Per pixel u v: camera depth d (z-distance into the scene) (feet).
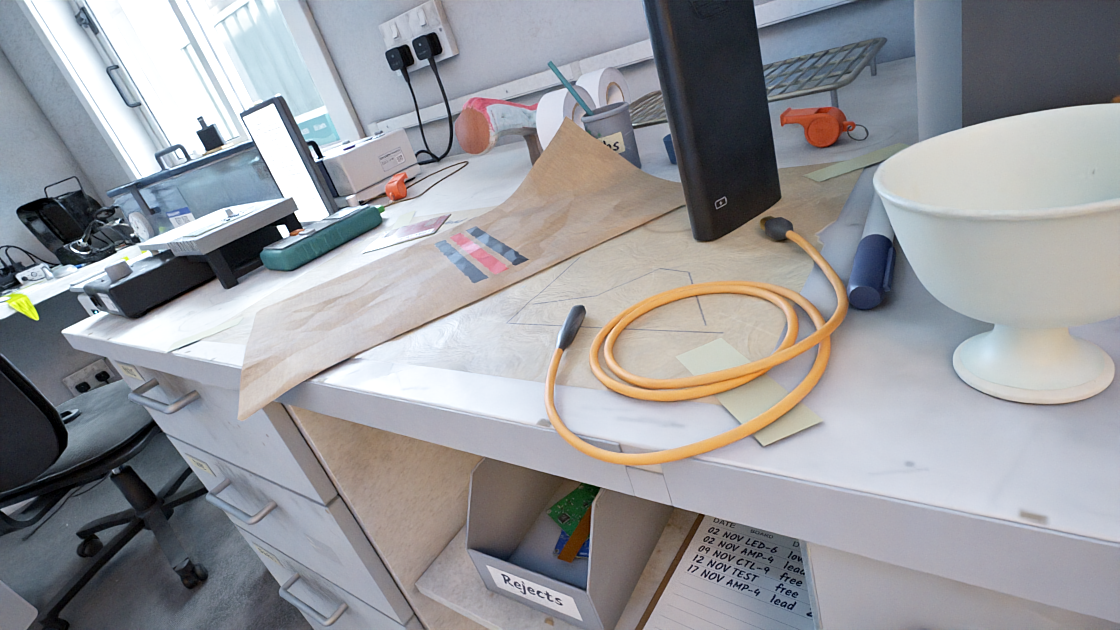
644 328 0.918
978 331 0.673
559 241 1.414
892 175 0.589
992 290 0.490
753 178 1.139
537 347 0.973
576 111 2.141
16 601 4.959
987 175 0.611
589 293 1.094
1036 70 0.603
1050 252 0.439
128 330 2.095
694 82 1.009
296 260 2.083
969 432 0.553
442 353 1.066
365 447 1.937
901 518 0.523
